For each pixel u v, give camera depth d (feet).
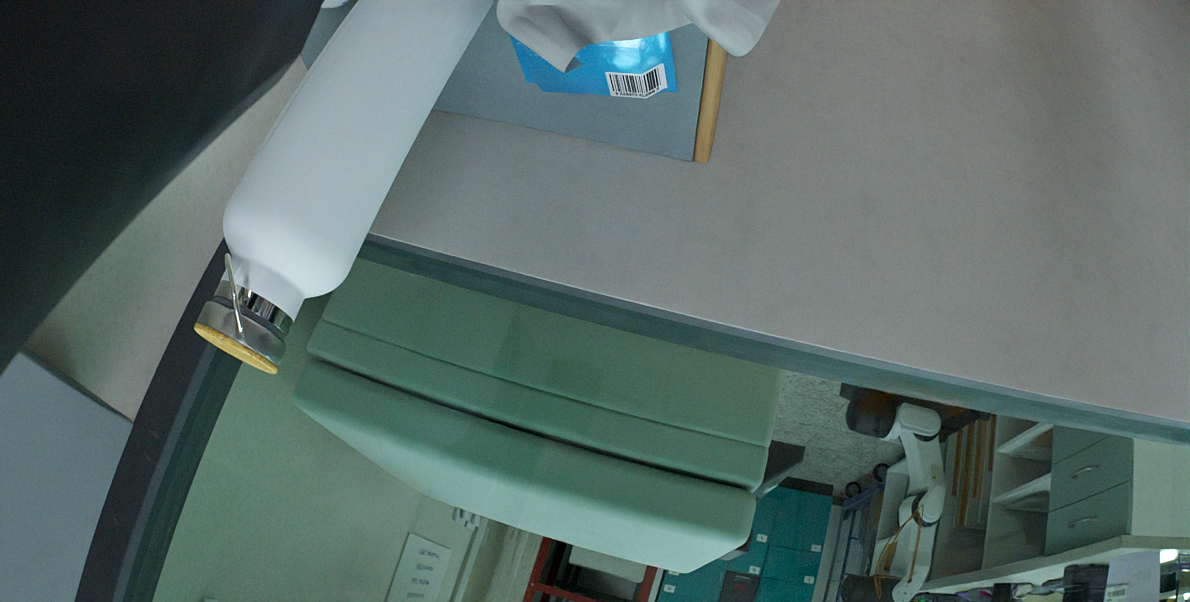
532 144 1.621
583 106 1.519
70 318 0.985
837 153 1.613
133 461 1.154
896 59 1.813
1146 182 1.596
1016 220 1.511
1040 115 1.719
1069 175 1.597
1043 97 1.763
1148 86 1.845
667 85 1.327
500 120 1.645
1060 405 1.280
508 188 1.551
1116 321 1.349
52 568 0.721
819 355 1.371
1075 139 1.674
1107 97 1.789
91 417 0.857
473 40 1.422
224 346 0.866
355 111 0.971
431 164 1.591
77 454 0.817
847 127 1.661
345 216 0.947
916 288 1.410
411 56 1.055
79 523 0.810
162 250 1.258
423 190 1.549
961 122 1.686
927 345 1.335
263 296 0.869
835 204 1.530
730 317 1.377
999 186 1.568
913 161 1.605
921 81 1.767
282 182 0.886
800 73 1.764
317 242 0.902
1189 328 1.325
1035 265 1.440
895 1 1.971
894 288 1.410
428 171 1.579
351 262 0.995
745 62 1.782
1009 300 1.389
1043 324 1.353
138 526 1.085
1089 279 1.416
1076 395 1.252
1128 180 1.597
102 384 1.096
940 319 1.368
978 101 1.735
